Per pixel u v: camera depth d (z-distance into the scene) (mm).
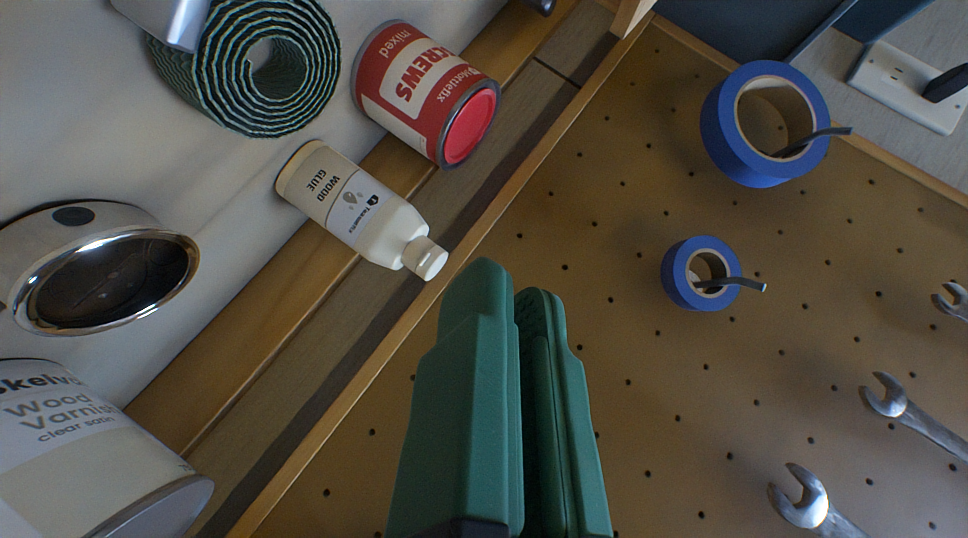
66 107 166
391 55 274
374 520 287
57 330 187
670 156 375
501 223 348
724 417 320
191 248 218
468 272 117
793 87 335
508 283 112
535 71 416
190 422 301
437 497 68
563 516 76
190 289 280
